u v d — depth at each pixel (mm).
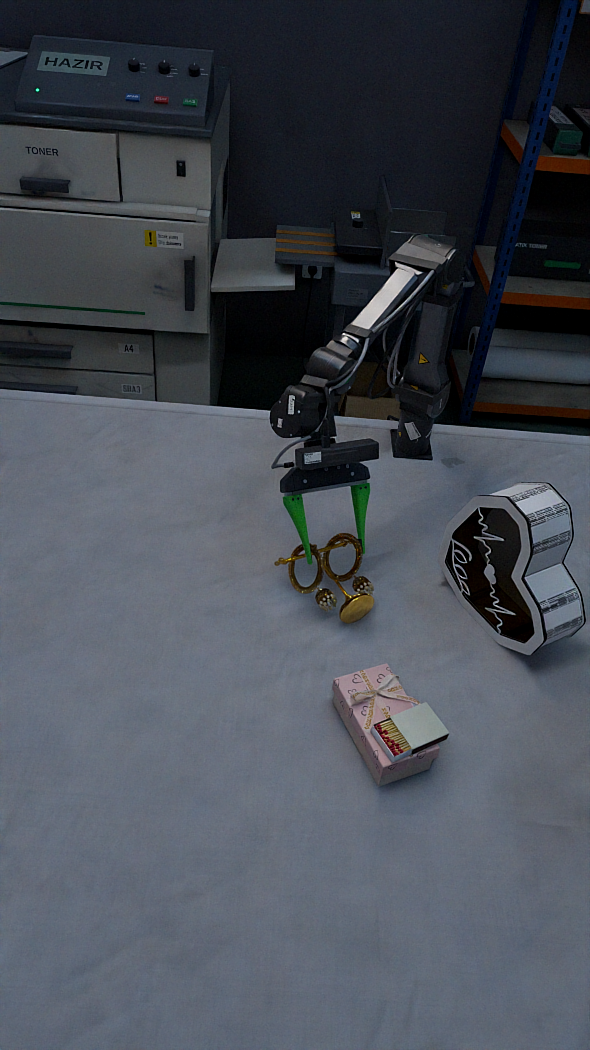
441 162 2755
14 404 1597
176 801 974
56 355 2301
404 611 1245
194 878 904
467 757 1052
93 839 930
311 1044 788
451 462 1559
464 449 1596
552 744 1078
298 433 1164
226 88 2301
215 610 1217
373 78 2587
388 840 956
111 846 925
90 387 2409
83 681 1098
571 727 1101
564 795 1020
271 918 877
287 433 1168
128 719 1057
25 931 848
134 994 810
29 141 1953
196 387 2430
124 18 2482
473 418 3004
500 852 955
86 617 1186
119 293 2163
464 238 2928
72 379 2392
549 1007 830
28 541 1301
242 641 1174
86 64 1987
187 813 963
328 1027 800
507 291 2631
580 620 1145
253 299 3089
